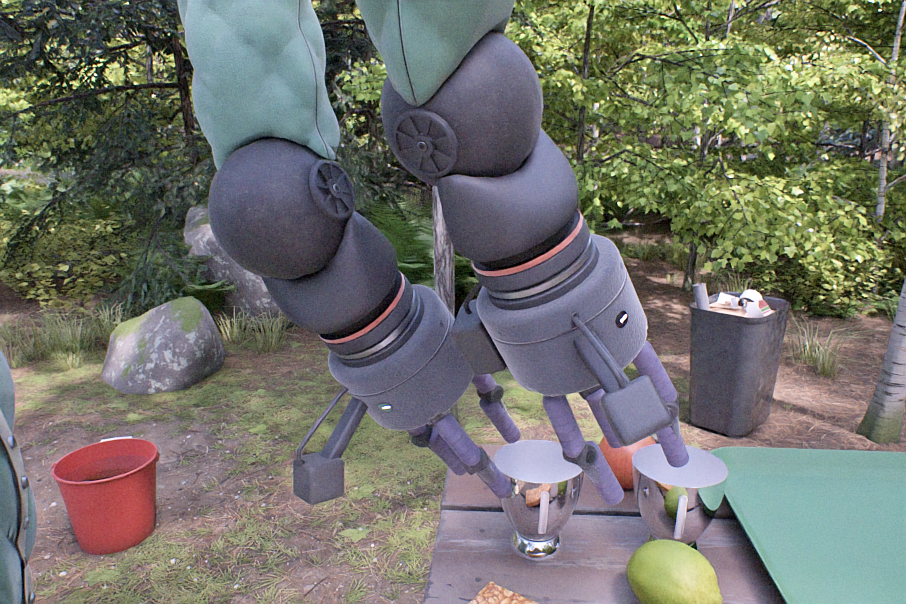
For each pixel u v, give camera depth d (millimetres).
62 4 3928
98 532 1722
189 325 2956
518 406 2761
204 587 1616
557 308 311
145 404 2785
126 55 4612
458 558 552
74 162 6834
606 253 331
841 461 688
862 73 3670
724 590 509
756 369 2361
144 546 1783
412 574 1666
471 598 502
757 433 2482
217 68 320
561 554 557
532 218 292
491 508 634
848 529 586
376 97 3345
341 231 336
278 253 320
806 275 4775
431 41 249
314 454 387
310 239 321
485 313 339
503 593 487
